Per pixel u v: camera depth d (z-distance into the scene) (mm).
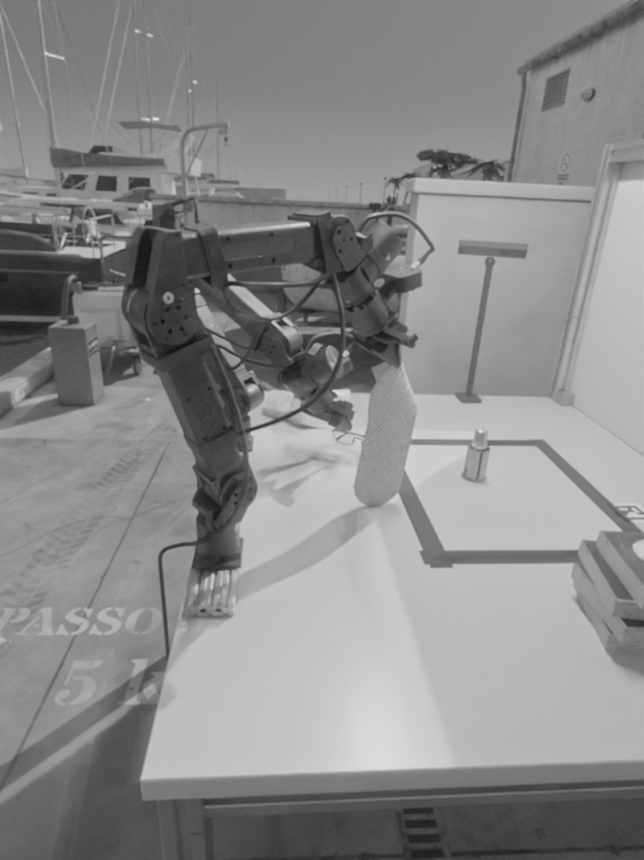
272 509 957
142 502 2397
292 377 1018
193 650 653
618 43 5231
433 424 1365
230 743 544
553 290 1797
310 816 1207
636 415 1271
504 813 1231
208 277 651
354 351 5000
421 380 1897
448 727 572
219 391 1085
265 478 1062
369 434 923
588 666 657
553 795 575
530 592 780
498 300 1800
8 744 1330
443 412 1448
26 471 2610
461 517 961
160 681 1522
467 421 1395
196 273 603
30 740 1342
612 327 1366
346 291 755
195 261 598
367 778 527
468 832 1191
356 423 1348
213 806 544
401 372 897
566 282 1789
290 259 673
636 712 599
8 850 1118
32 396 3548
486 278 1411
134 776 1270
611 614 662
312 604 736
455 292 1782
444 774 533
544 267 1766
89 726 1385
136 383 3885
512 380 1916
